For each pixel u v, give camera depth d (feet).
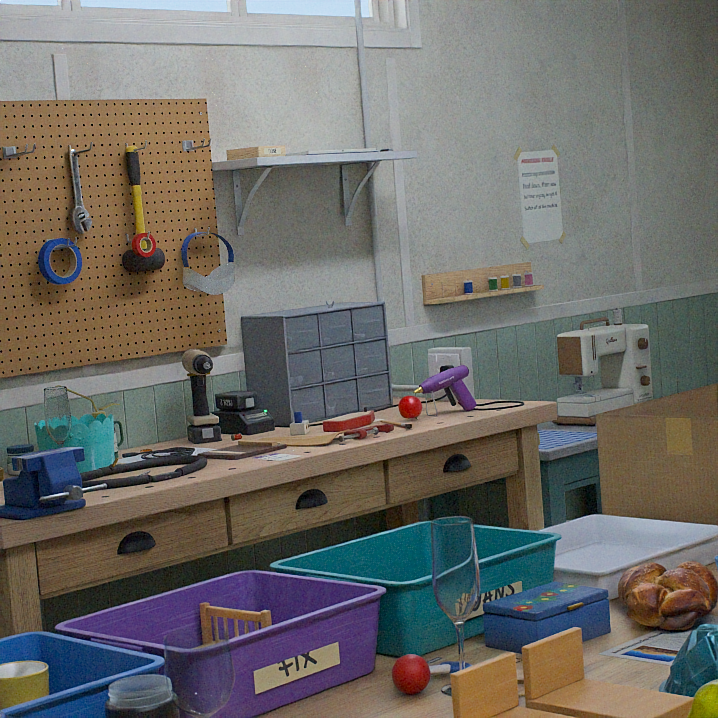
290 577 7.677
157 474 12.660
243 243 15.200
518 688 6.905
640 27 19.576
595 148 18.970
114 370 14.175
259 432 14.573
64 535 11.569
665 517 9.406
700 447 9.206
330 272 15.990
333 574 7.652
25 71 13.519
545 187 18.319
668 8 19.982
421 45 16.849
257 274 15.324
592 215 18.939
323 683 7.052
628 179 19.414
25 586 11.301
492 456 14.830
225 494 12.368
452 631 7.627
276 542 15.498
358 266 16.261
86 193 13.859
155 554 12.138
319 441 13.569
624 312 19.368
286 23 15.761
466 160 17.387
